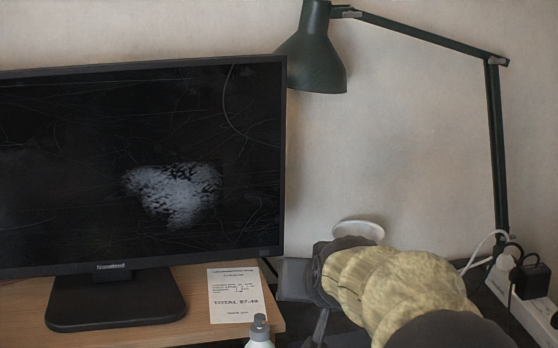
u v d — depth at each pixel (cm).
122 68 103.9
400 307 53.5
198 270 127.0
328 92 116.2
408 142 138.7
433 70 134.4
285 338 126.2
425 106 136.7
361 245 78.9
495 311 132.8
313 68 115.1
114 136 107.4
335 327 129.0
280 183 115.3
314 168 136.3
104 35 118.9
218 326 113.3
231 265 128.5
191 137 109.7
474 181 145.3
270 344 109.3
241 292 121.2
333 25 127.0
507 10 133.2
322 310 87.6
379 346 54.1
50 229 110.8
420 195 143.6
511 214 150.5
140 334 111.1
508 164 145.7
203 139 110.2
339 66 117.8
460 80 136.4
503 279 135.2
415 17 129.8
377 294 57.6
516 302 130.0
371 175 139.5
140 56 121.6
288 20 124.9
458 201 146.2
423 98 136.0
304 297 90.3
